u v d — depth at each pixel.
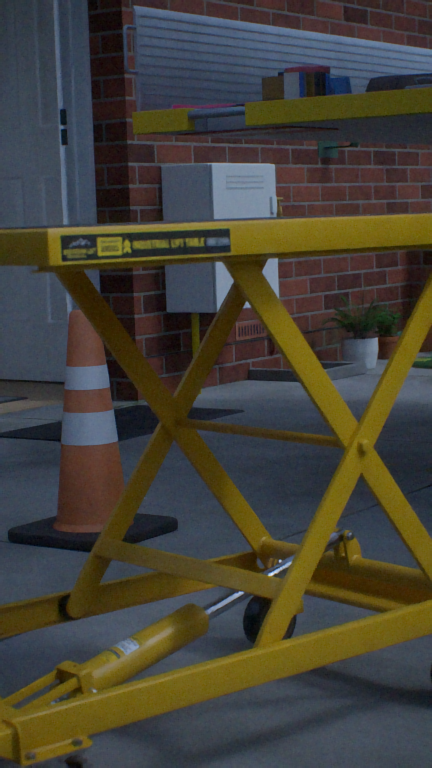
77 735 1.598
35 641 2.378
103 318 2.051
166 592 2.189
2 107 6.114
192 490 3.633
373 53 4.444
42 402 5.492
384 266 6.860
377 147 6.772
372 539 3.025
